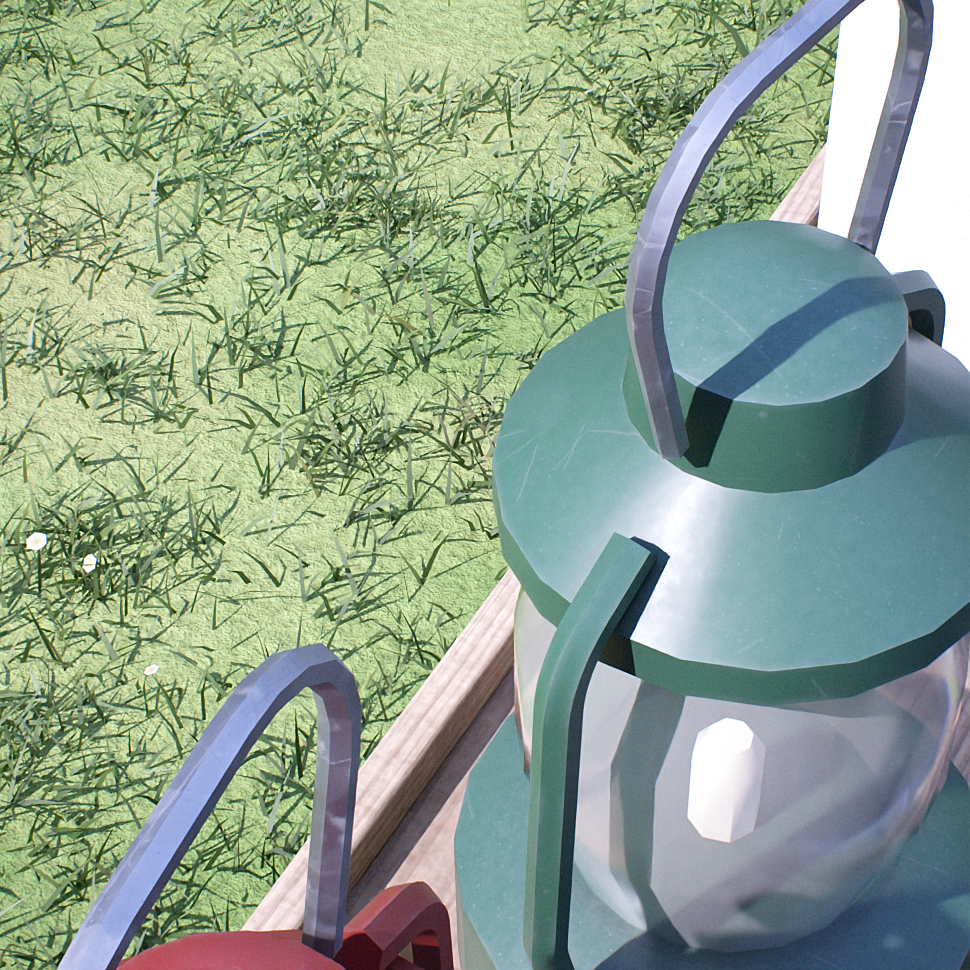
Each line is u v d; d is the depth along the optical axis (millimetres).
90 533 3009
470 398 3168
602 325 493
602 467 455
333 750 345
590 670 443
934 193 593
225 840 2726
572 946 539
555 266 3304
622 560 440
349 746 345
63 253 3349
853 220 464
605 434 458
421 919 401
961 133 576
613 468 454
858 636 443
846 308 437
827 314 435
